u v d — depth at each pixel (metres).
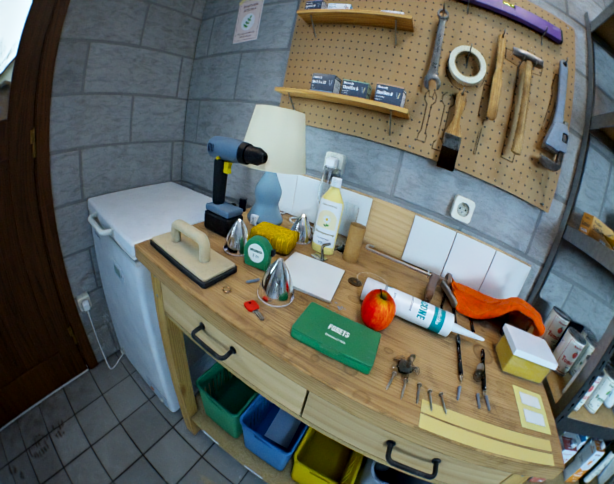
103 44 0.535
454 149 0.571
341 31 0.639
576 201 0.463
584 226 0.413
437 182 0.683
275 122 0.620
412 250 0.756
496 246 0.641
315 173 0.864
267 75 0.830
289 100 0.794
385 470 0.740
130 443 0.701
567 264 0.520
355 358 0.347
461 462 0.288
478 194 0.631
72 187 0.664
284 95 0.796
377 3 0.556
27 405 0.472
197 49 0.941
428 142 0.638
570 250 0.506
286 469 0.730
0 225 0.369
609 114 0.242
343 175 0.818
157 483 0.613
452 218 0.690
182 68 0.938
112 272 0.737
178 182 1.209
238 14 0.793
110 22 0.506
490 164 0.568
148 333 0.693
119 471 0.571
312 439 0.861
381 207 0.773
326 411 0.386
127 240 0.569
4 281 0.410
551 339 0.487
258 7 0.747
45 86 0.386
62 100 0.488
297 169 0.692
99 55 0.545
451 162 0.585
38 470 0.292
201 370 1.021
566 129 0.379
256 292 0.471
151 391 0.967
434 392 0.330
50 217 0.590
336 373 0.341
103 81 0.619
